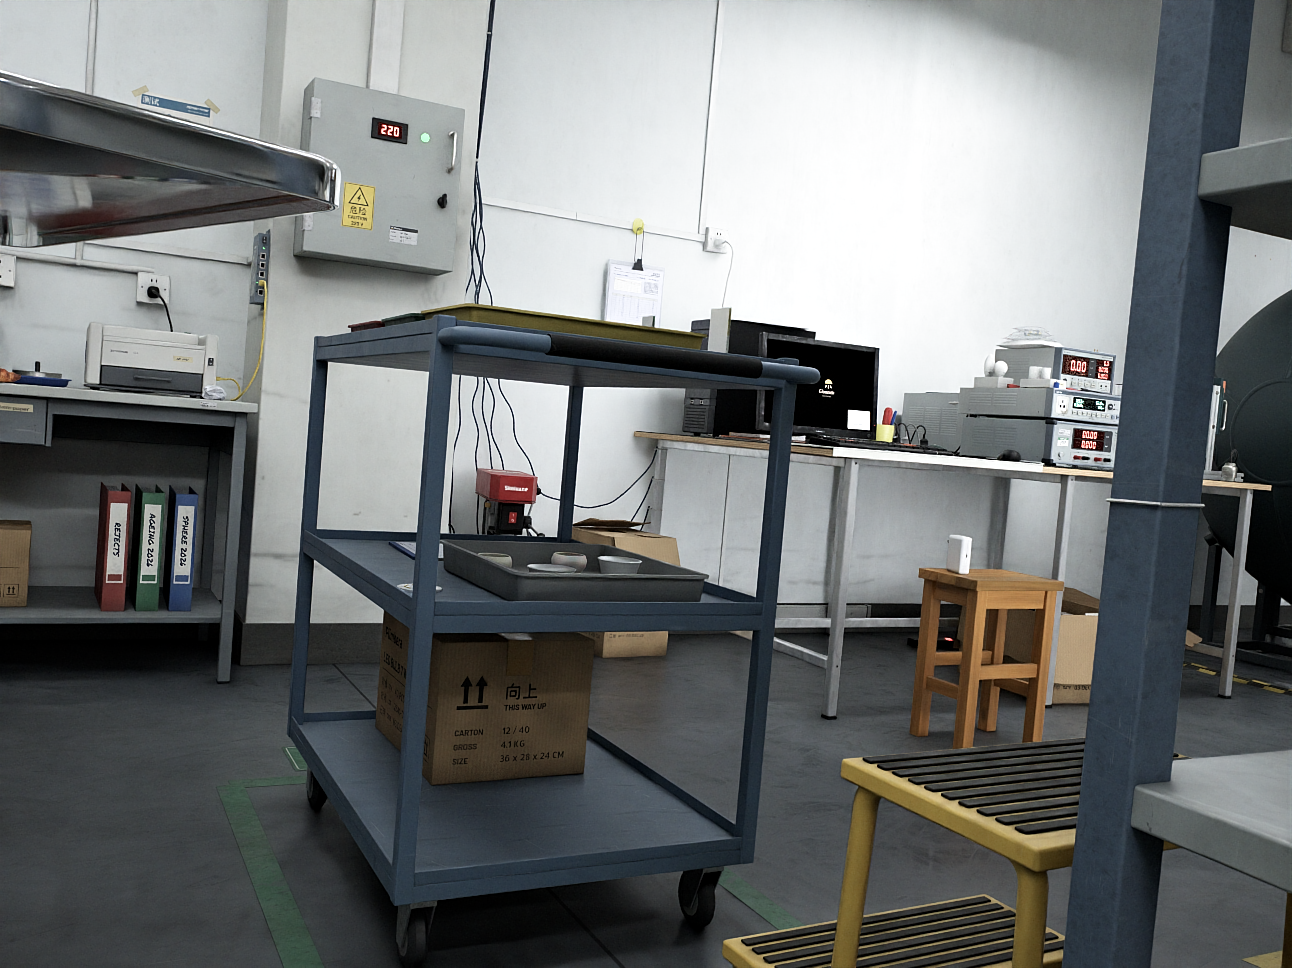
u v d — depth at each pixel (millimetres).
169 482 3427
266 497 3193
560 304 3956
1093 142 5050
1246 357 4531
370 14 3216
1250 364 4487
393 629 2105
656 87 4056
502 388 3884
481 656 1888
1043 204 4944
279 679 3073
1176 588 726
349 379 3272
